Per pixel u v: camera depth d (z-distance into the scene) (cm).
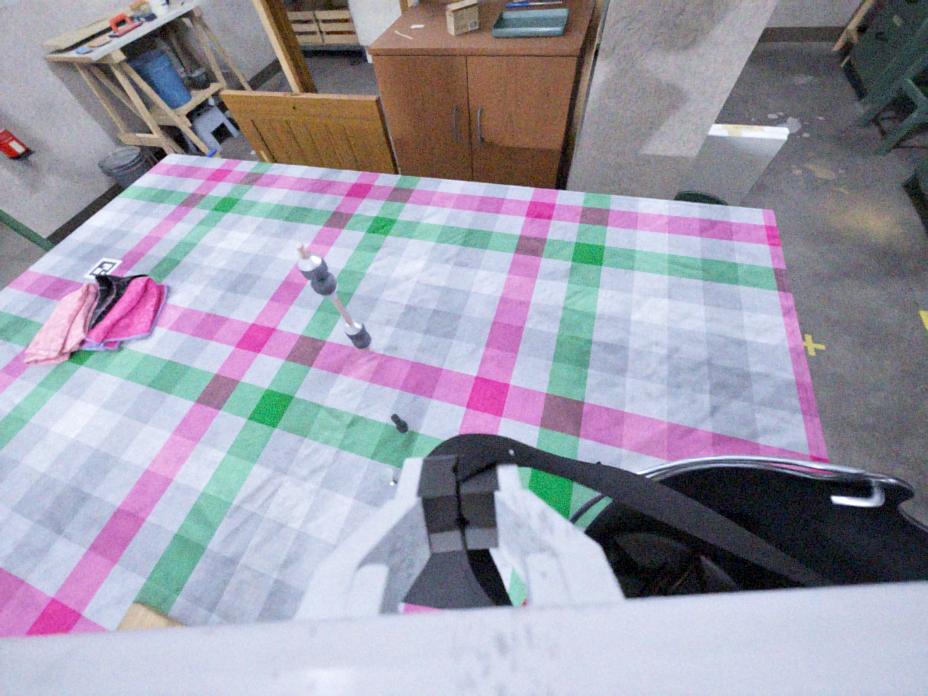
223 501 49.1
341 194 85.6
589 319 58.7
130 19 210.9
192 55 253.8
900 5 192.2
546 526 6.3
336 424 53.5
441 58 103.0
